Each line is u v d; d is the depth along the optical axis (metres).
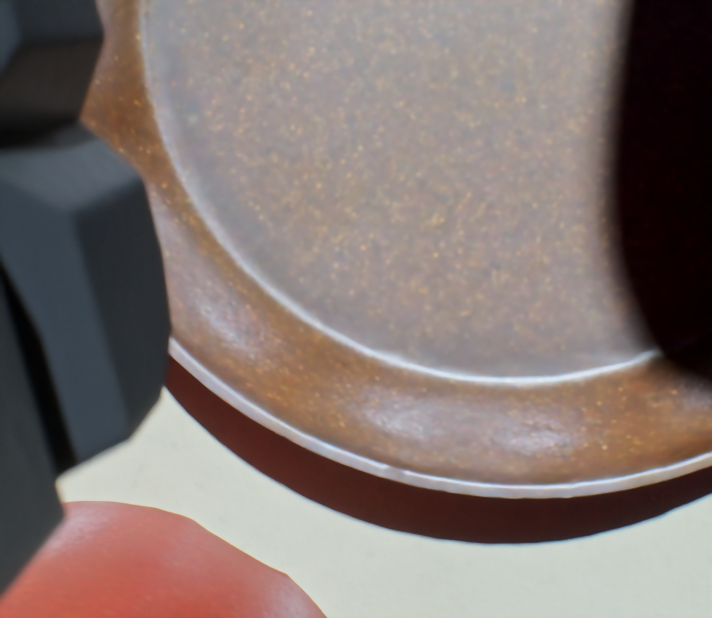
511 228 0.203
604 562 0.216
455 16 0.200
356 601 0.220
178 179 0.205
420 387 0.205
